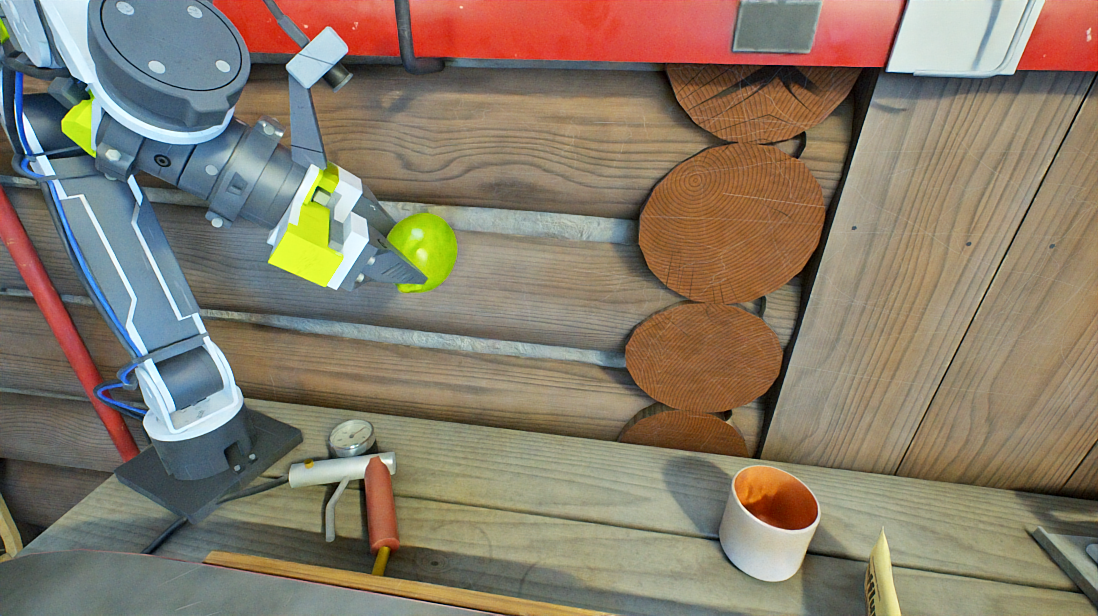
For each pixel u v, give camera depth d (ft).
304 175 1.056
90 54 0.744
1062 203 1.449
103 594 1.159
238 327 2.361
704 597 1.521
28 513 3.206
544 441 2.098
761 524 1.455
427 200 1.862
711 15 1.272
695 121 1.489
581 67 1.599
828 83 1.392
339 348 2.275
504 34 1.364
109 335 2.405
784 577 1.535
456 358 2.218
